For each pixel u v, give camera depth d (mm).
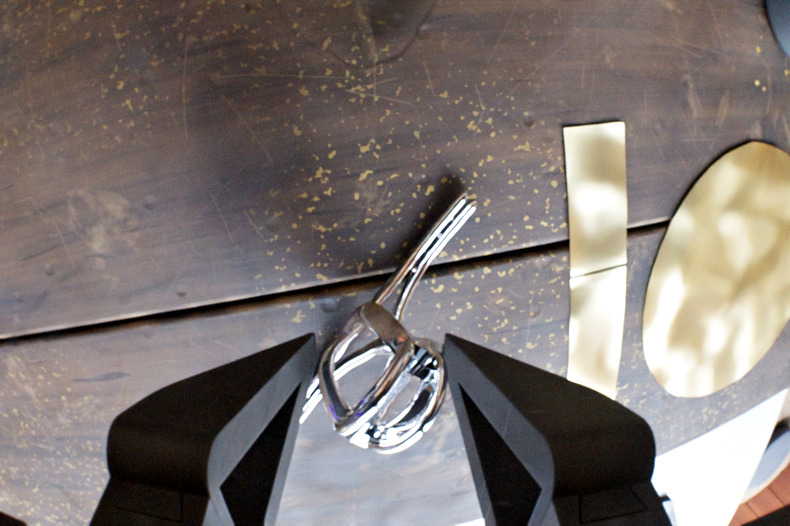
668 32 153
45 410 163
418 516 213
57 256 145
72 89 127
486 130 157
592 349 194
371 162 154
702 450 356
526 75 152
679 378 212
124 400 168
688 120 167
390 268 168
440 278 171
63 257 145
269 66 139
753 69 164
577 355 193
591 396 86
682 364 209
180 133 140
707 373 216
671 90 162
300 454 188
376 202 159
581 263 178
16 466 171
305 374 130
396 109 150
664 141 168
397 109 150
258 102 142
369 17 138
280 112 144
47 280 147
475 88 151
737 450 376
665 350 203
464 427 121
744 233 190
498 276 175
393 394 125
